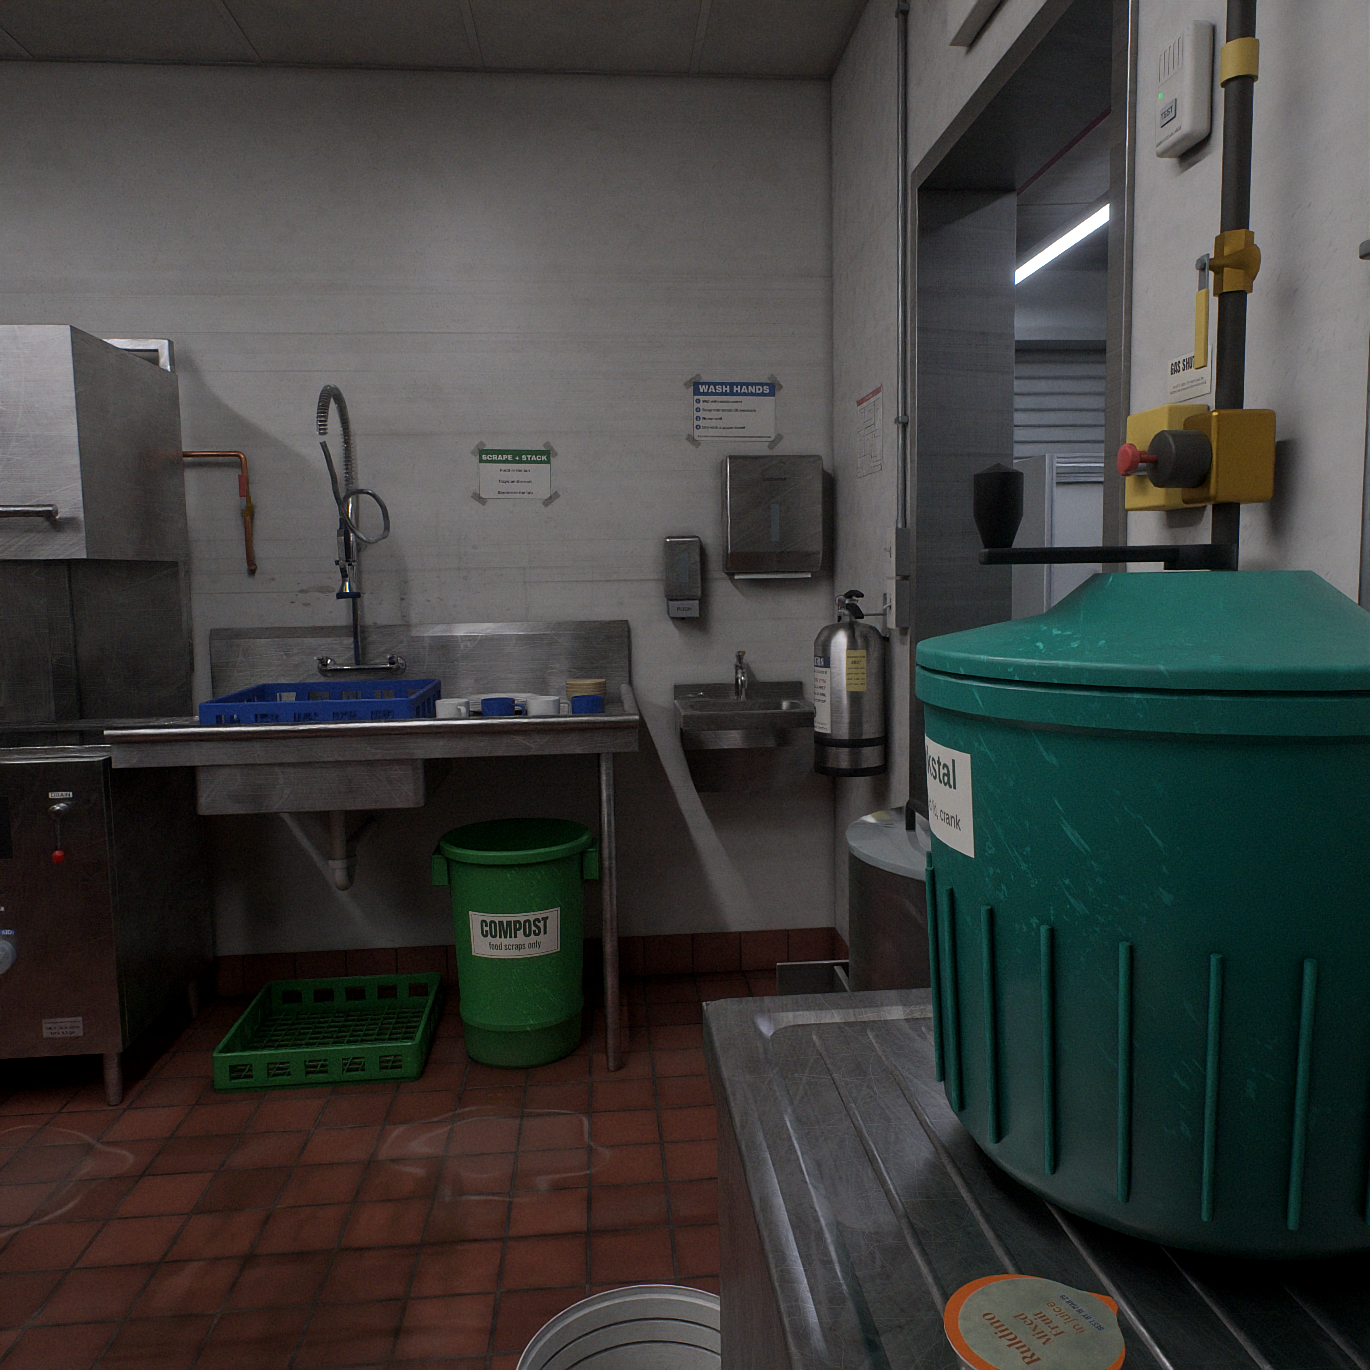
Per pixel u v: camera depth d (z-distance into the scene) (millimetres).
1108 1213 589
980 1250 600
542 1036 2830
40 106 3061
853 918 1227
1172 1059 556
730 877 3463
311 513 3236
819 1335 526
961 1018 663
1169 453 1130
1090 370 6090
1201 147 1302
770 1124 728
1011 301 2434
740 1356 773
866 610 2987
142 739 2536
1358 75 1035
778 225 3278
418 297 3204
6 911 2559
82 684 3085
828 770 2738
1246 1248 564
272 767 2620
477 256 3208
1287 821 522
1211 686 519
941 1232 617
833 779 3462
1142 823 546
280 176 3136
